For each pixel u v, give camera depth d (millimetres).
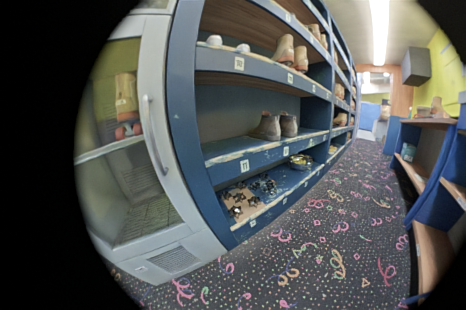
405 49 645
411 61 604
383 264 271
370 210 683
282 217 739
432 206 249
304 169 1034
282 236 588
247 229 531
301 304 210
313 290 267
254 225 567
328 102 941
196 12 108
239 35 456
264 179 906
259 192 759
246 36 479
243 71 304
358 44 1144
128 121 137
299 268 387
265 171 1052
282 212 765
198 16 120
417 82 777
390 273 205
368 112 6932
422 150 753
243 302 211
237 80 526
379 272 242
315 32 543
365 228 543
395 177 1069
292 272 368
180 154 238
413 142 950
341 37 887
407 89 1202
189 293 173
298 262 420
